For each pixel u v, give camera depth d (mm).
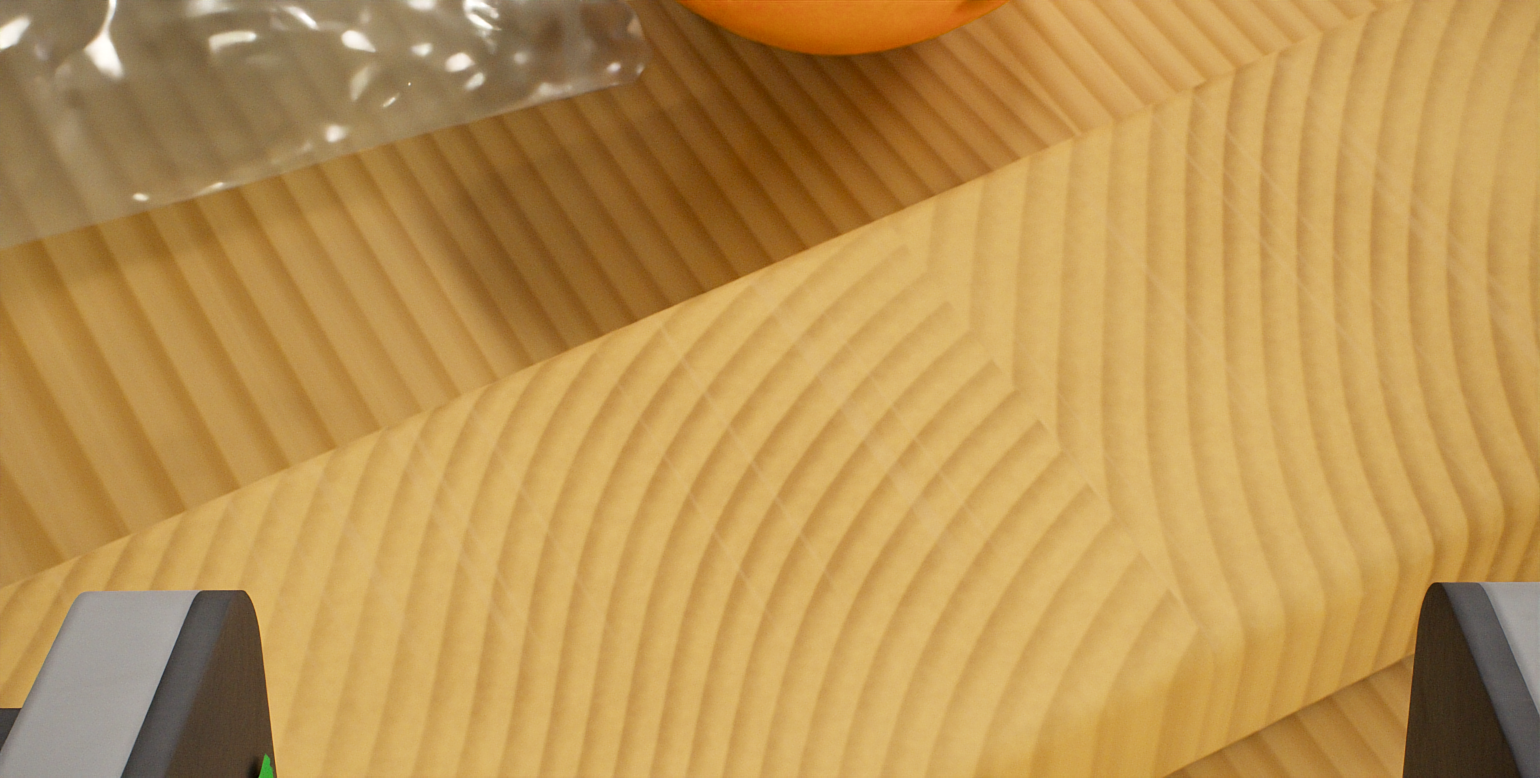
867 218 303
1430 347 263
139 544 252
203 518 253
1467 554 254
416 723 240
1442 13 290
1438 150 278
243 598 120
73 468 284
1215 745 258
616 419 259
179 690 111
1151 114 282
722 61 318
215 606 117
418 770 237
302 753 238
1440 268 269
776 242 301
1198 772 261
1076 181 277
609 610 247
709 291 270
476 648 244
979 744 238
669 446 257
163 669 112
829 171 307
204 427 287
